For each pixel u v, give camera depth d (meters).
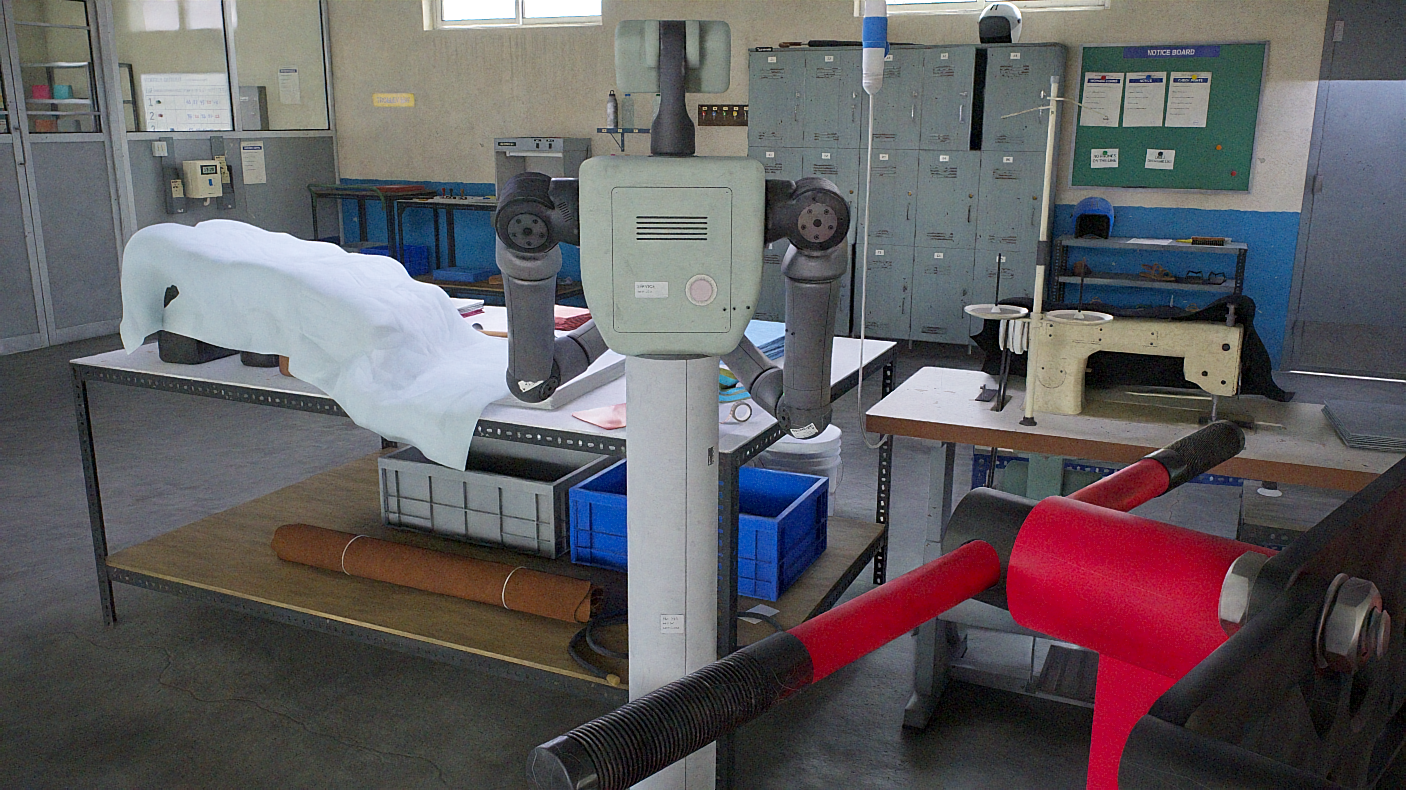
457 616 2.763
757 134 6.933
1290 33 6.045
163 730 2.621
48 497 4.203
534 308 1.868
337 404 2.604
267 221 8.332
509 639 2.643
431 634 2.666
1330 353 6.298
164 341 2.924
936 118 6.409
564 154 7.611
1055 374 2.492
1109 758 0.747
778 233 1.755
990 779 2.447
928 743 2.586
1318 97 6.055
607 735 0.532
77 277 7.023
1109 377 2.624
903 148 6.578
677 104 1.722
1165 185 6.447
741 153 7.499
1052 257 6.812
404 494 3.298
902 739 2.602
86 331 7.106
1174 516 4.074
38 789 2.390
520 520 3.122
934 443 2.479
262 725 2.645
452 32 8.229
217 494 4.247
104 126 7.067
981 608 2.596
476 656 2.594
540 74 8.001
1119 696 0.734
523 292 1.841
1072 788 2.416
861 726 2.656
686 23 1.706
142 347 3.135
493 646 2.608
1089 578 0.712
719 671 0.591
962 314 6.612
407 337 2.647
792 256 1.793
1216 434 1.041
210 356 2.953
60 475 4.459
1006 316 2.318
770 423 2.396
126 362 2.945
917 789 2.409
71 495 4.226
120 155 7.168
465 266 8.637
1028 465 2.493
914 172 6.582
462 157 8.431
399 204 8.018
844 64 6.615
